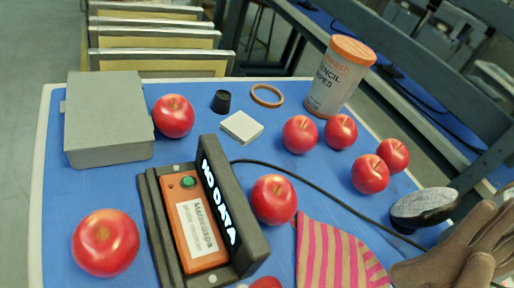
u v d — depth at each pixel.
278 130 0.585
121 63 0.679
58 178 0.363
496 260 0.270
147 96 0.544
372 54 0.573
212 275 0.312
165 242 0.326
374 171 0.470
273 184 0.386
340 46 0.545
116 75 0.487
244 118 0.556
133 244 0.283
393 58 0.840
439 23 2.267
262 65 2.383
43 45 1.917
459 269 0.307
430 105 0.890
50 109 0.447
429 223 0.405
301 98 0.711
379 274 0.395
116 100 0.440
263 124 0.586
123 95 0.454
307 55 3.142
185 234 0.331
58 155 0.389
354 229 0.449
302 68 2.843
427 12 0.821
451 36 1.006
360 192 0.511
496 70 1.902
